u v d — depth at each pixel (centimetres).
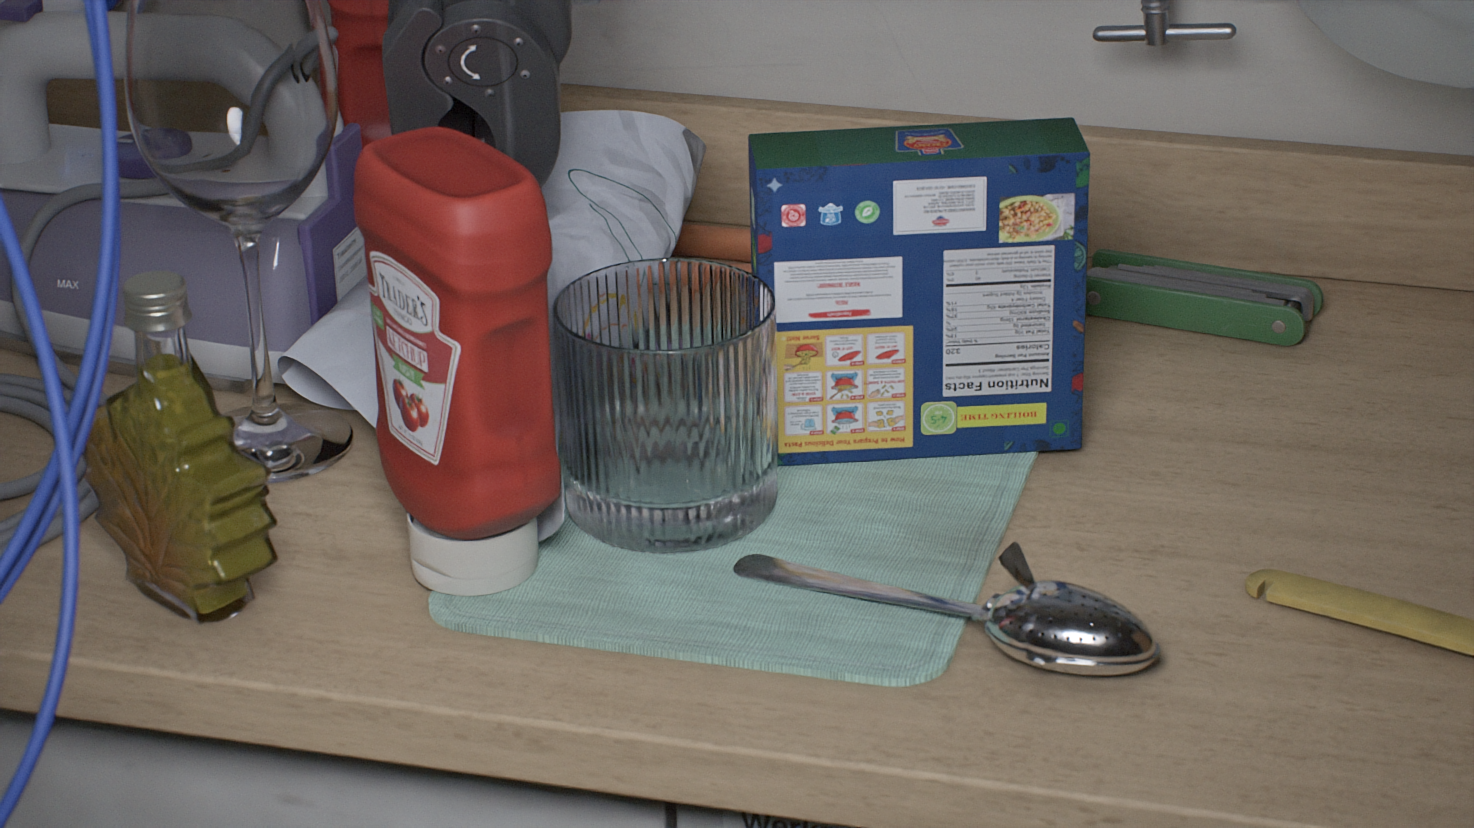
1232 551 119.4
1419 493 123.1
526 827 115.4
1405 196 138.4
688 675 112.3
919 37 143.3
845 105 145.8
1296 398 130.7
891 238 121.4
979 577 117.4
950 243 121.7
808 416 124.6
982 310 123.1
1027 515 122.3
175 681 113.4
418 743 111.6
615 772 109.8
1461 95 137.6
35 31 134.2
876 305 122.6
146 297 111.5
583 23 147.6
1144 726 108.6
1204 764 106.4
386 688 112.0
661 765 109.1
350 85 139.1
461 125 120.7
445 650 114.2
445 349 111.3
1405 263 139.8
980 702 110.2
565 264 120.5
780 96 146.5
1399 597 116.0
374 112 139.7
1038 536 120.7
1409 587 116.6
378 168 111.5
